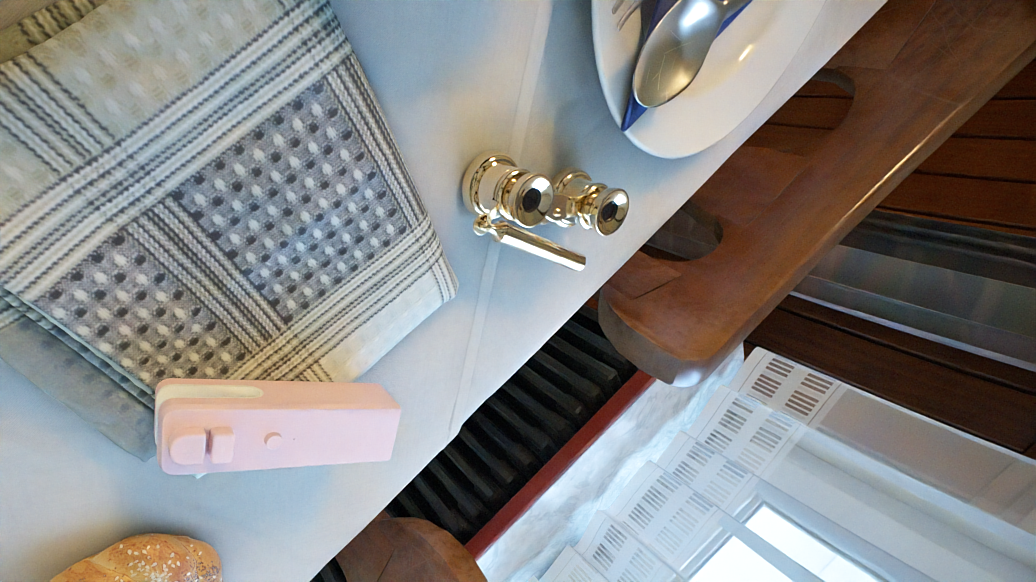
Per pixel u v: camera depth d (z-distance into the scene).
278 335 0.234
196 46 0.168
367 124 0.206
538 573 0.940
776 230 0.443
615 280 0.441
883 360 0.871
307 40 0.181
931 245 0.745
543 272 0.334
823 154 0.453
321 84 0.191
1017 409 0.758
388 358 0.301
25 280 0.172
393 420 0.248
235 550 0.314
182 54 0.167
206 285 0.209
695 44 0.262
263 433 0.215
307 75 0.187
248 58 0.175
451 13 0.221
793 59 0.357
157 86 0.167
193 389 0.213
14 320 0.183
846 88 0.472
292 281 0.226
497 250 0.301
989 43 0.406
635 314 0.404
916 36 0.433
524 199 0.248
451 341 0.320
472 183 0.259
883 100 0.439
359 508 0.355
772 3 0.302
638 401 0.804
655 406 0.845
